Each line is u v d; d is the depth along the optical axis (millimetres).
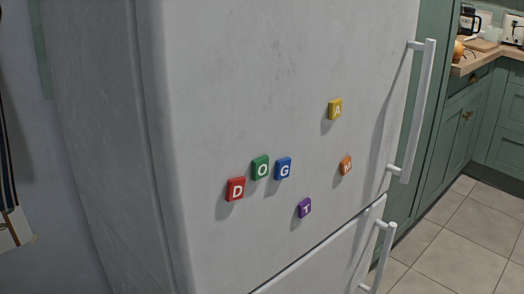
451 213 1904
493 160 2041
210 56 383
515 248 1612
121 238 719
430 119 1292
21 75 784
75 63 578
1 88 755
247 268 578
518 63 1748
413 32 709
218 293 546
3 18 699
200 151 421
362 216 847
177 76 363
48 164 918
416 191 1470
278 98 485
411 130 758
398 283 1467
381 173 834
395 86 728
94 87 525
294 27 457
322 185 651
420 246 1674
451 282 1451
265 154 507
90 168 727
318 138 587
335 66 551
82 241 1077
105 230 834
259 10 406
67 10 537
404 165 798
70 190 994
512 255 1569
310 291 796
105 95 493
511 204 1960
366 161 749
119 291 1052
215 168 448
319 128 579
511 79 1809
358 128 673
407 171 799
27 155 863
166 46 341
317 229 701
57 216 986
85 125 644
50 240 989
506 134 1931
